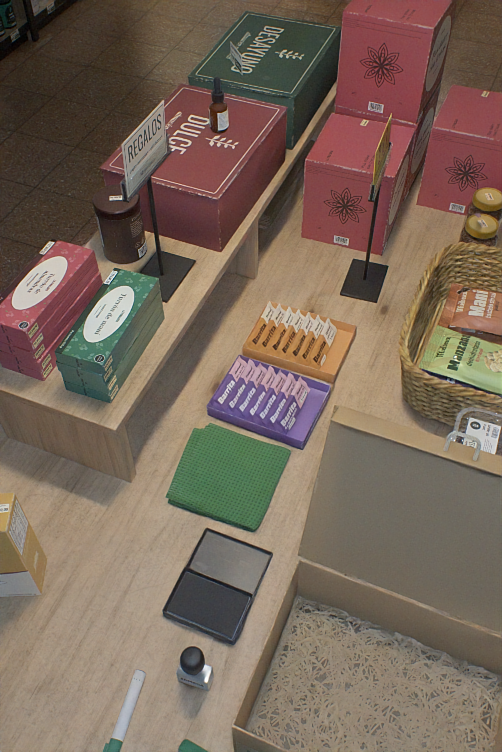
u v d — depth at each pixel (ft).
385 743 2.953
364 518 2.978
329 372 4.288
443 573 2.933
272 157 4.520
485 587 2.889
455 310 4.294
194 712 3.105
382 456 2.861
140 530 3.653
